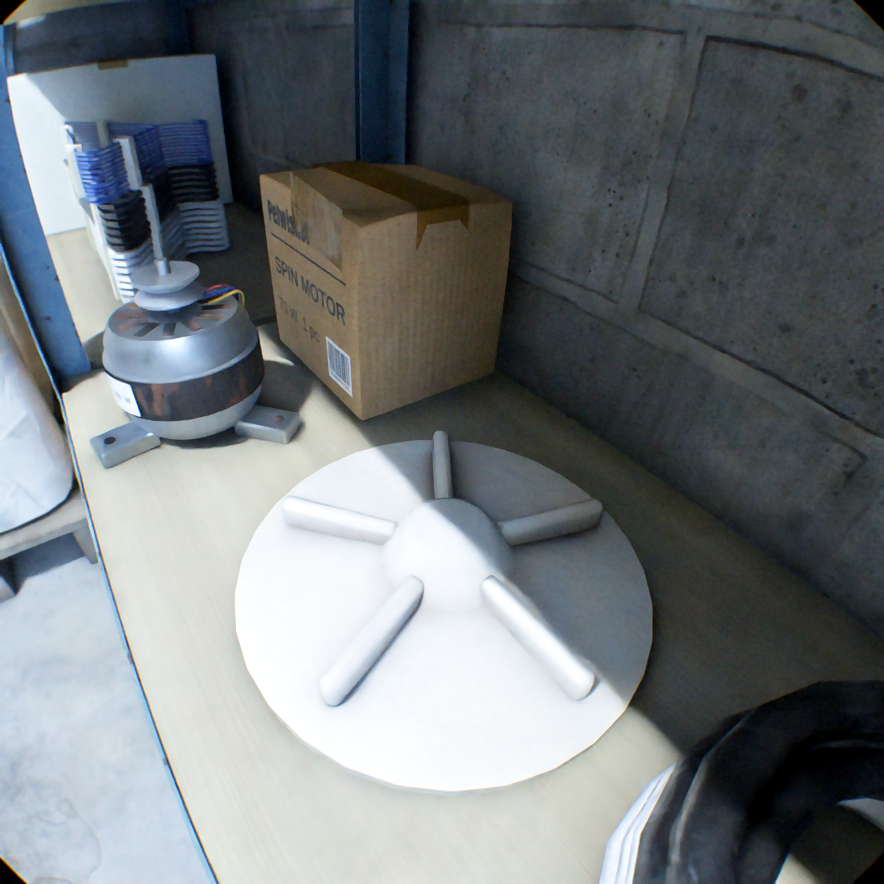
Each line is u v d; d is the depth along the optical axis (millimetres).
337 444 413
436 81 468
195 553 321
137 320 357
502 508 343
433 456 368
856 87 223
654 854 153
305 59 638
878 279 252
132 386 346
